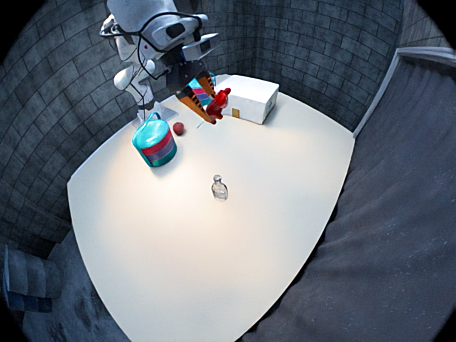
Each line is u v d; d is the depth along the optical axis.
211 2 0.785
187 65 0.210
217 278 0.420
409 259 0.080
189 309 0.359
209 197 0.571
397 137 0.248
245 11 1.150
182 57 0.192
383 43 0.511
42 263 0.549
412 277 0.059
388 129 0.344
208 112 0.299
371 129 0.527
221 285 0.407
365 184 0.371
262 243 0.478
